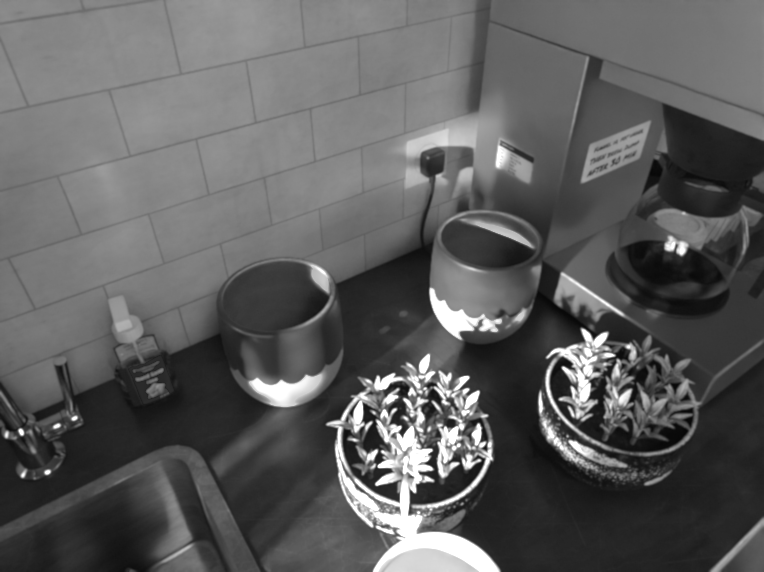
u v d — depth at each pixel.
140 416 0.727
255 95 0.676
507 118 0.804
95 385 0.765
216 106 0.656
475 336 0.779
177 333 0.797
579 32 0.658
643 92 0.629
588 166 0.783
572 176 0.774
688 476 0.660
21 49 0.522
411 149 0.864
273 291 0.758
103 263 0.679
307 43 0.678
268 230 0.792
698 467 0.669
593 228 0.886
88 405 0.741
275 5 0.633
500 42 0.763
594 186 0.821
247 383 0.683
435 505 0.528
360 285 0.923
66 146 0.587
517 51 0.745
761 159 0.622
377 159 0.837
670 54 0.580
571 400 0.593
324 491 0.647
